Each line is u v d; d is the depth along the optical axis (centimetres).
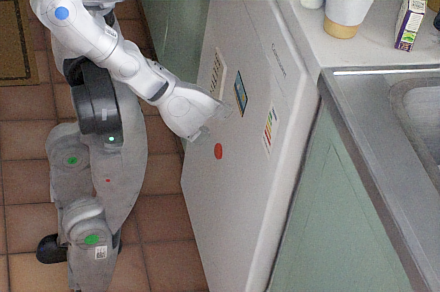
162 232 225.5
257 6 161.9
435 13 148.1
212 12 192.3
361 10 134.8
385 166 119.4
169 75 141.8
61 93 260.0
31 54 270.4
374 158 119.3
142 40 284.6
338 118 127.5
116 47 135.2
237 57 175.6
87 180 196.6
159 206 232.0
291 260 155.8
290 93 147.0
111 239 176.0
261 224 165.6
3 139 242.5
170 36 242.8
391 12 146.6
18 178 232.6
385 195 114.4
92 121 152.8
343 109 126.2
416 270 107.0
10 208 224.6
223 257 193.0
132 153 159.7
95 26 132.5
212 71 191.6
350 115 125.4
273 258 172.3
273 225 165.3
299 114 146.9
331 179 136.4
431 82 134.5
